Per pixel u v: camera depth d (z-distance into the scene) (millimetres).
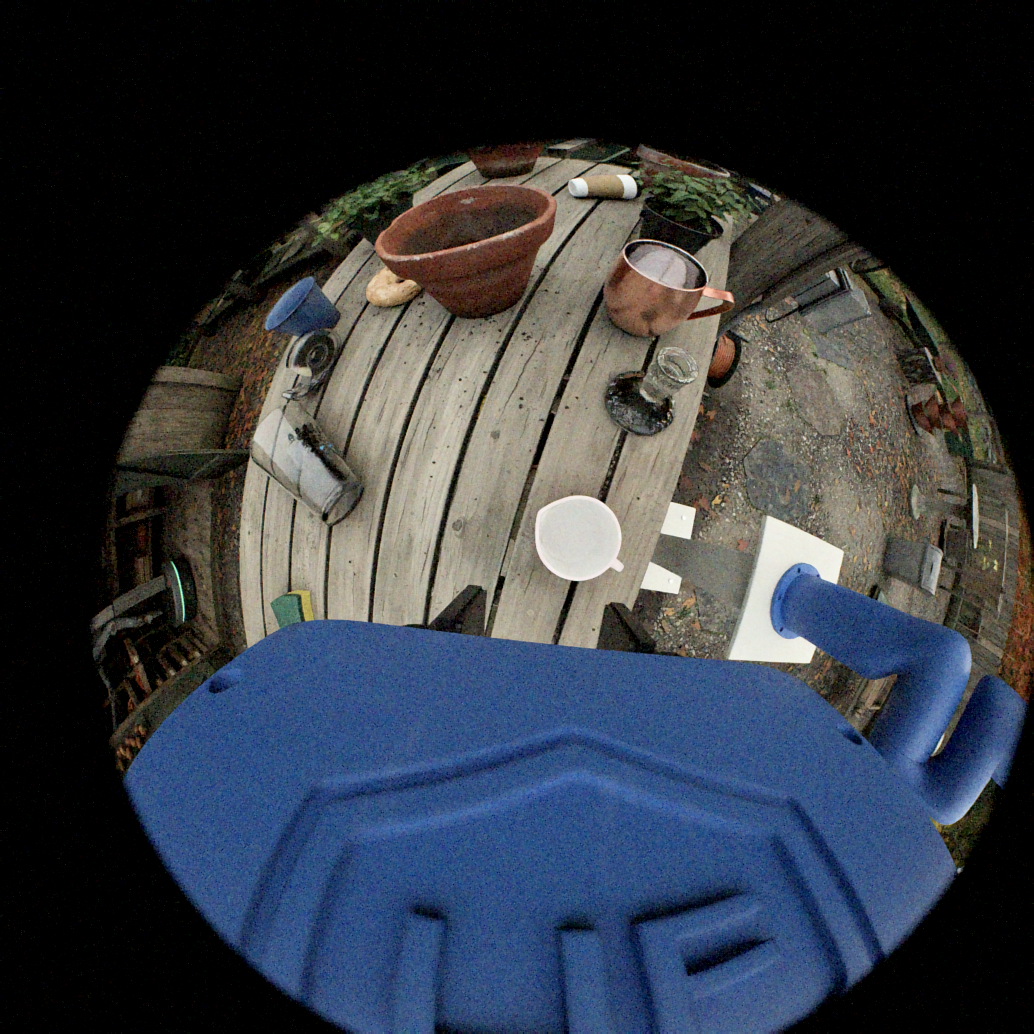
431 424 241
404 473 256
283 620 269
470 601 93
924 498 878
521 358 223
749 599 359
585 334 542
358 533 272
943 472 885
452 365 219
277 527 252
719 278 168
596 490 278
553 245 154
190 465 362
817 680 1451
